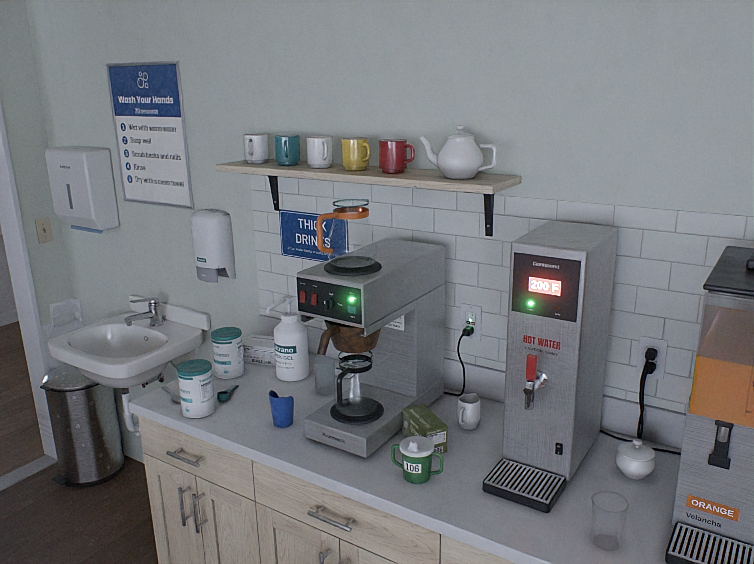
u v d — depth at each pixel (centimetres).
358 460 175.4
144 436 214.3
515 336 159.6
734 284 124.0
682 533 141.1
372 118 206.3
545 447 163.0
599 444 180.8
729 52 150.1
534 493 159.4
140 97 262.0
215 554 209.4
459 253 200.9
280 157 212.3
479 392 208.4
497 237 192.7
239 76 231.7
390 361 195.1
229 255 254.1
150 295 292.7
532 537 145.1
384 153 190.5
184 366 198.8
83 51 274.6
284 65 219.7
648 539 143.8
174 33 243.5
